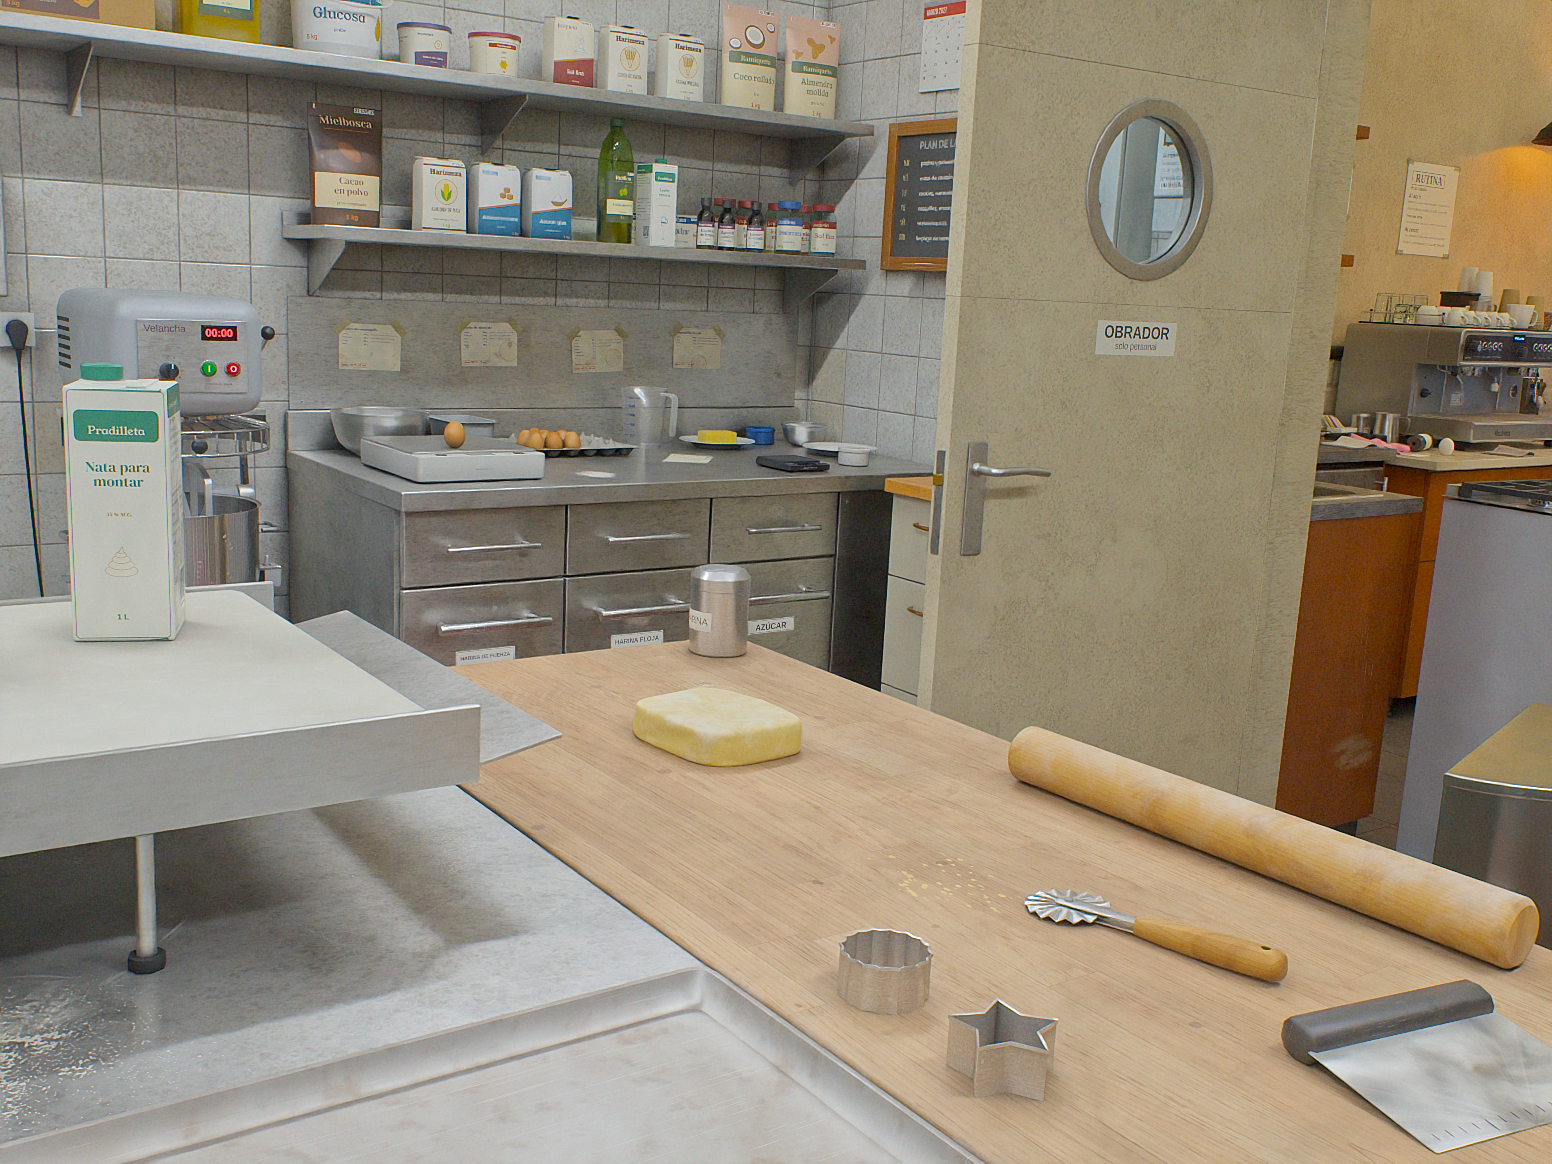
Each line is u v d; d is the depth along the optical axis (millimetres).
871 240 3987
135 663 1077
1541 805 1690
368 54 3173
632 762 1341
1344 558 3483
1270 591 3156
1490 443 5639
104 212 3134
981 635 2678
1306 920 1067
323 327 3436
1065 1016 906
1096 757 1266
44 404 3137
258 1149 727
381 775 972
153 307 2672
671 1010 885
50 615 1206
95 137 3097
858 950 943
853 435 4111
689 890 1066
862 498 3580
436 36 3279
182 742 896
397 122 3449
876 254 3975
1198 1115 803
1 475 3117
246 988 890
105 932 954
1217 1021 910
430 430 3610
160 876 1044
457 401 3657
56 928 956
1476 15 5746
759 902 1051
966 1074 832
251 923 978
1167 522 2875
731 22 3738
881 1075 828
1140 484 2817
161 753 888
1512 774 1732
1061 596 2764
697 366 4030
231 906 1002
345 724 951
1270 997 945
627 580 3246
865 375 4050
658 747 1388
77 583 1118
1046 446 2673
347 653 1275
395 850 1112
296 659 1110
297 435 3429
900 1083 820
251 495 3261
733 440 3926
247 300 3333
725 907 1040
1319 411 3135
